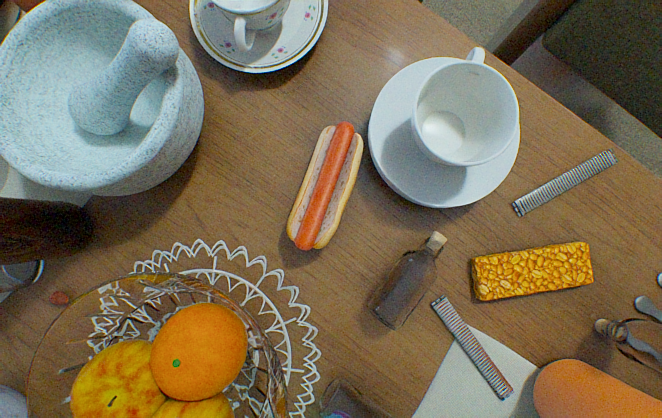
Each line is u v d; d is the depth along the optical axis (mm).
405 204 315
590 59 355
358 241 314
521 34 390
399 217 314
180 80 232
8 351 311
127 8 230
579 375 265
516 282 297
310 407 308
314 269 313
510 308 310
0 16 282
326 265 313
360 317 311
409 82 285
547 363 308
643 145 1086
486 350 308
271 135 318
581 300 310
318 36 300
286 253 314
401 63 320
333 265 313
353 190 316
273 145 318
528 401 306
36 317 312
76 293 313
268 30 310
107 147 280
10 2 289
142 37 192
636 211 313
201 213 315
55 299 300
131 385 234
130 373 232
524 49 408
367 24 322
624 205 314
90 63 273
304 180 290
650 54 310
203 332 227
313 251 314
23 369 311
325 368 309
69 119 273
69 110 250
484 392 307
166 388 221
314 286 312
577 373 268
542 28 369
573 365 280
